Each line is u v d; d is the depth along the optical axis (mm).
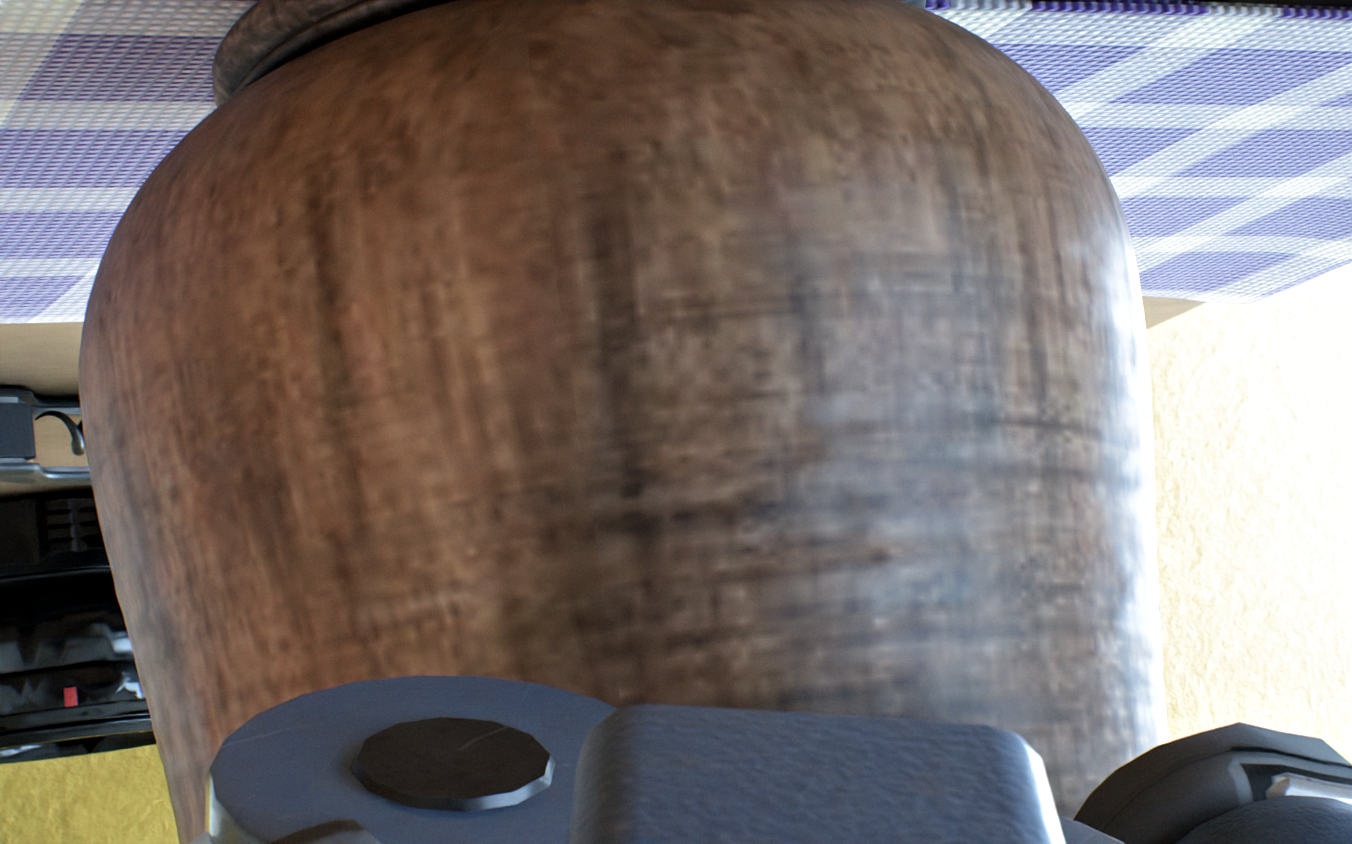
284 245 202
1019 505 205
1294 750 180
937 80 210
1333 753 182
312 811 126
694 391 195
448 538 195
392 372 197
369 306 198
